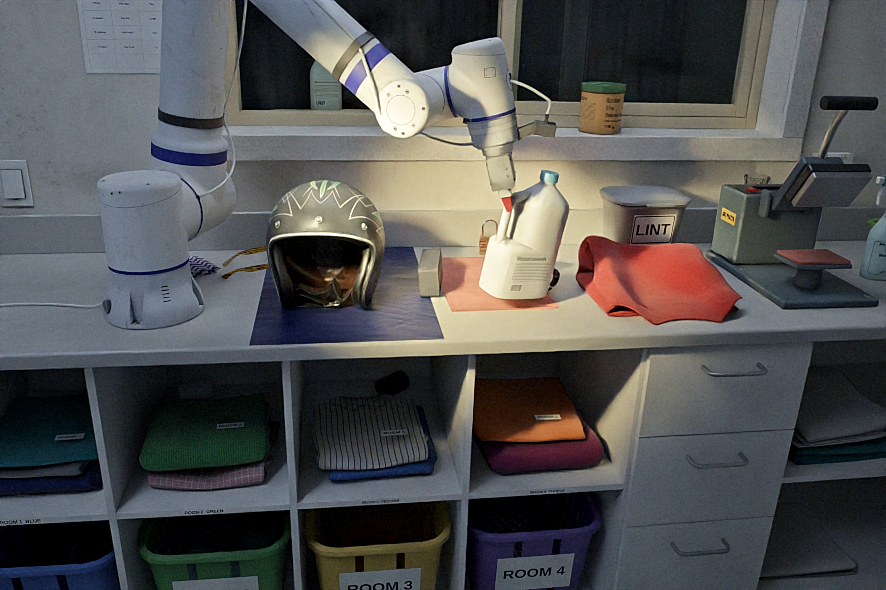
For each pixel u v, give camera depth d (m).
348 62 1.291
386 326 1.528
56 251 1.905
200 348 1.415
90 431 1.707
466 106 1.429
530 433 1.748
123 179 1.449
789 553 2.050
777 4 2.056
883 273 1.862
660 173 2.066
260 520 2.156
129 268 1.456
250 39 5.633
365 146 1.915
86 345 1.410
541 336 1.504
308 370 2.122
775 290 1.733
